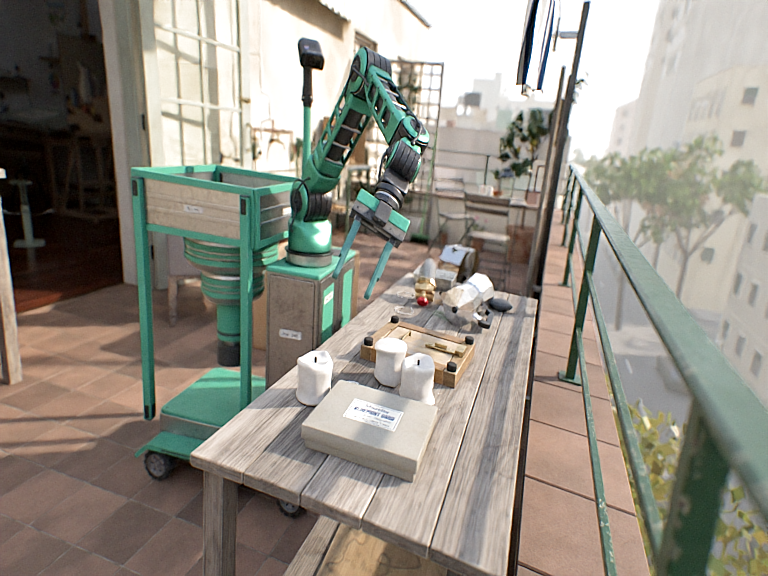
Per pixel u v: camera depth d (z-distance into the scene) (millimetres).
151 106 3384
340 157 1512
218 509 795
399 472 750
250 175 1990
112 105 3484
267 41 4674
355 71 1285
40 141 5441
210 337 3023
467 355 1123
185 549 1588
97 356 2692
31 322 3006
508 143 5442
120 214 3667
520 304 1632
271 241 1647
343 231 6487
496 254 6110
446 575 1162
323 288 1597
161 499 1773
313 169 1531
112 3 3309
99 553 1561
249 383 1659
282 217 1709
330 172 1522
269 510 1757
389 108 1160
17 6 6219
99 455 1965
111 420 2176
